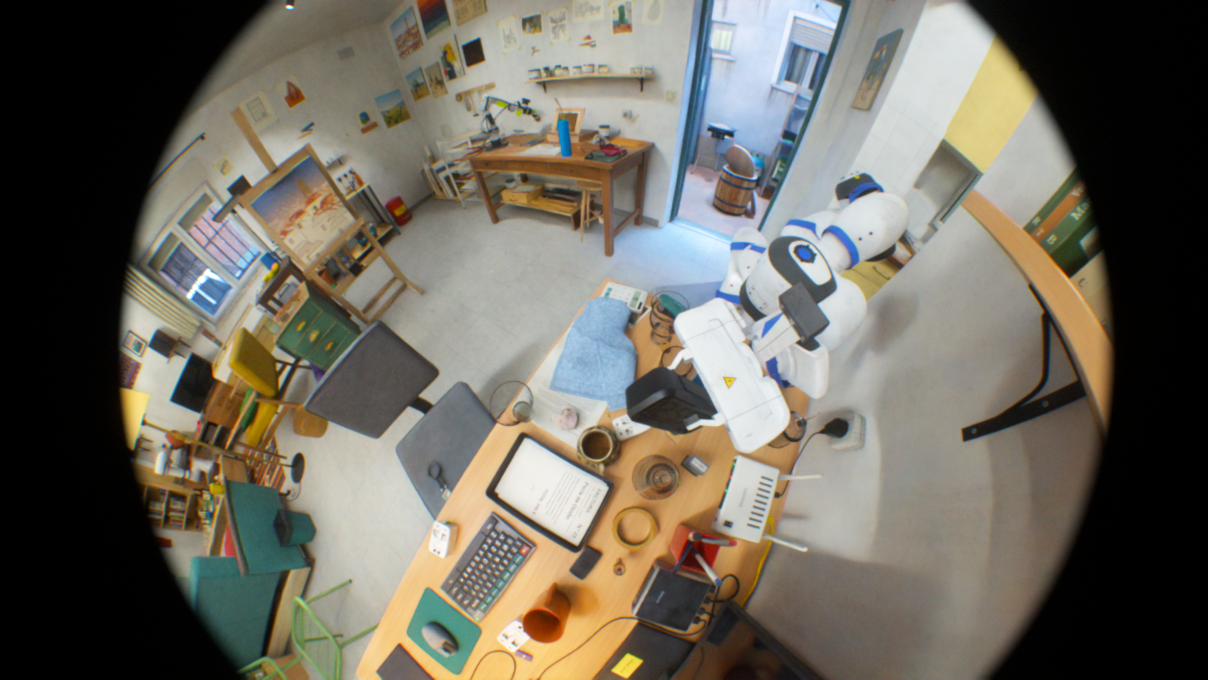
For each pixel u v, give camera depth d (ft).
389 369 2.015
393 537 2.877
